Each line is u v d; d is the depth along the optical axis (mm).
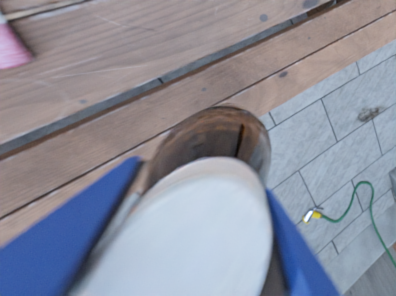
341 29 845
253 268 51
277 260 58
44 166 608
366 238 2080
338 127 1628
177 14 337
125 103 640
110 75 330
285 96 830
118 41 321
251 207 53
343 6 818
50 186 626
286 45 768
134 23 321
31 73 301
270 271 58
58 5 861
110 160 666
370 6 870
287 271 56
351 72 1523
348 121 1654
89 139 624
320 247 1922
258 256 52
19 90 303
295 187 1616
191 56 362
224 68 703
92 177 656
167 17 334
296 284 53
